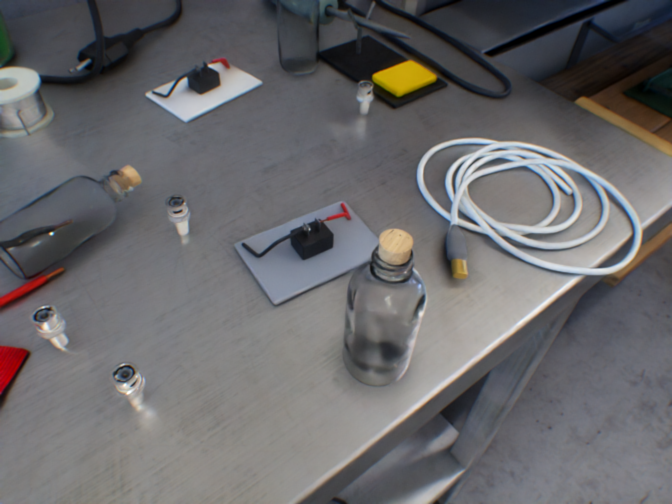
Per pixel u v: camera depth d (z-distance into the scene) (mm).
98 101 477
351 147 448
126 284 342
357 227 380
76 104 473
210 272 352
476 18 906
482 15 914
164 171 417
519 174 435
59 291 336
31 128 442
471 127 476
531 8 942
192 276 349
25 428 276
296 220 382
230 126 461
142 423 281
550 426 1206
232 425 283
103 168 417
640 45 1129
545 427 1204
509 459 1152
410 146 453
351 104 492
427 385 304
